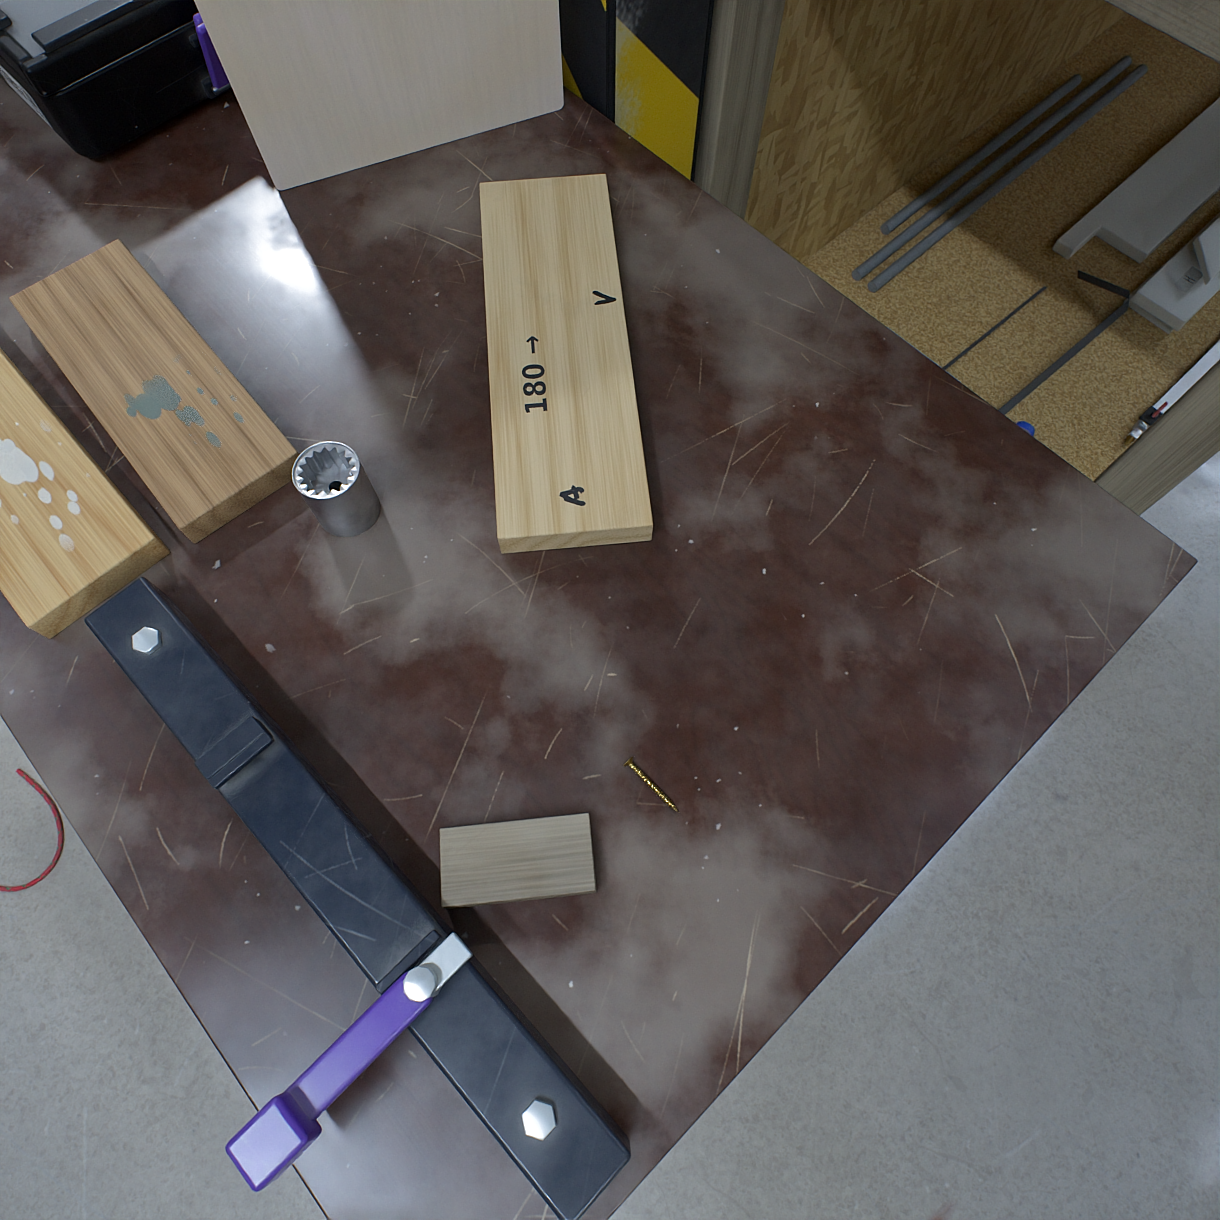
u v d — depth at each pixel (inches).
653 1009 16.26
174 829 17.64
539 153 25.55
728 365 22.36
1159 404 42.75
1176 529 47.79
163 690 17.47
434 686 18.86
